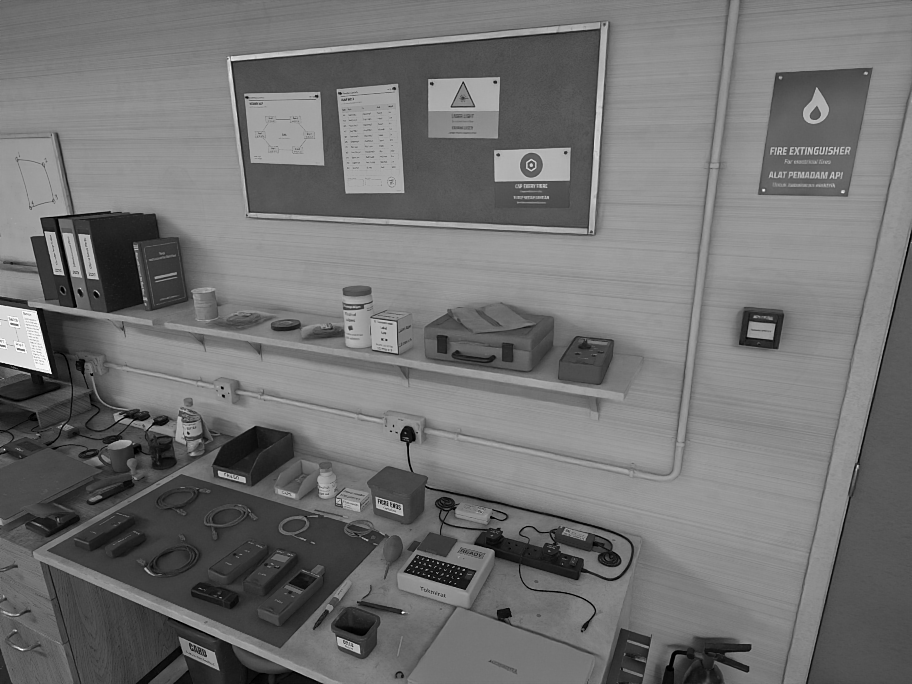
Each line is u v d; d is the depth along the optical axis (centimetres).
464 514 184.0
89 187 233.8
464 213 168.9
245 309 211.2
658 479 166.7
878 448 143.1
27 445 226.8
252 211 201.1
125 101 212.5
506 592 154.2
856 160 128.3
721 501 163.2
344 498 190.2
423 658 129.9
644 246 152.1
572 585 156.5
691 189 143.6
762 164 135.7
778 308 143.2
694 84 136.9
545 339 158.0
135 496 198.3
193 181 210.1
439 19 157.1
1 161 250.2
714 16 131.5
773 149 133.9
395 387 199.1
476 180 164.5
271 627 143.0
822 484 150.8
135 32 201.4
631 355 161.4
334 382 209.8
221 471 207.3
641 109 143.1
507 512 188.4
